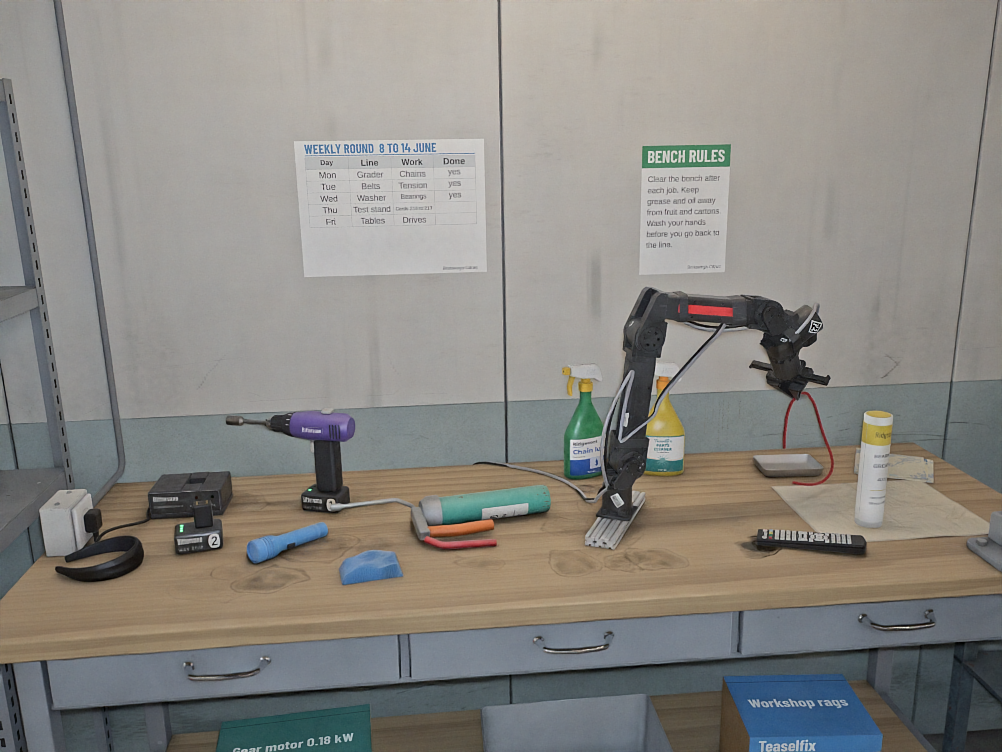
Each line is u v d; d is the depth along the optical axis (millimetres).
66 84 1847
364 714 1941
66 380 2020
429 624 1477
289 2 1868
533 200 2028
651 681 2392
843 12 1994
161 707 2133
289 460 2125
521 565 1632
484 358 2111
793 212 2100
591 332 2123
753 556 1654
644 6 1945
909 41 2026
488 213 2024
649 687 2396
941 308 2203
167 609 1498
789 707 1943
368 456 2143
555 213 2040
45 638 1417
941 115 2078
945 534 1729
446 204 2007
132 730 2264
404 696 2323
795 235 2115
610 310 2114
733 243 2104
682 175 2048
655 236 2078
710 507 1878
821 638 1631
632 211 2058
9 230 1925
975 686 2508
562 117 1987
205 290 2002
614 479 1796
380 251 2019
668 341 2149
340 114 1935
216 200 1954
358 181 1974
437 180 1992
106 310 1990
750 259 2118
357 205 1987
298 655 1528
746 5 1967
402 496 1963
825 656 2430
